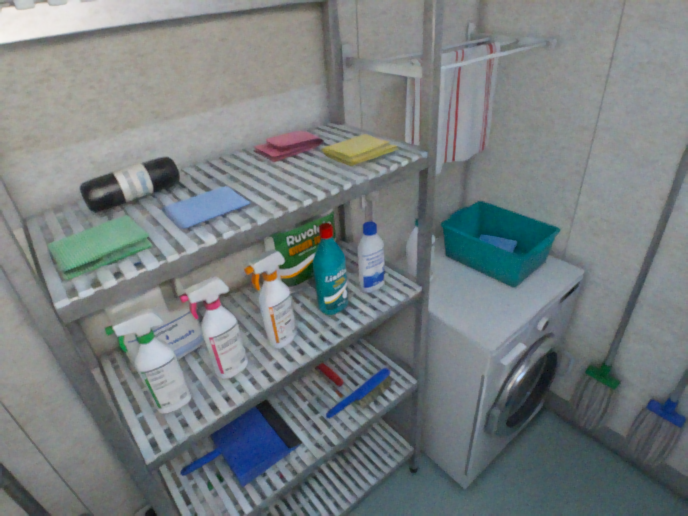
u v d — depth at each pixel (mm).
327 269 1103
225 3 616
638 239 1429
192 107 1032
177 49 958
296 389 1509
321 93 1253
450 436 1676
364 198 1533
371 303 1224
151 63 936
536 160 1611
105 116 919
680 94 1178
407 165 1017
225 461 1300
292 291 1283
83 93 875
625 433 1768
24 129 834
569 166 1519
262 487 1215
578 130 1444
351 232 1510
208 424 930
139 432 912
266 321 1052
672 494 1675
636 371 1621
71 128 886
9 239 553
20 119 823
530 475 1796
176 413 1375
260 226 814
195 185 961
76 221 851
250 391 989
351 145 1050
